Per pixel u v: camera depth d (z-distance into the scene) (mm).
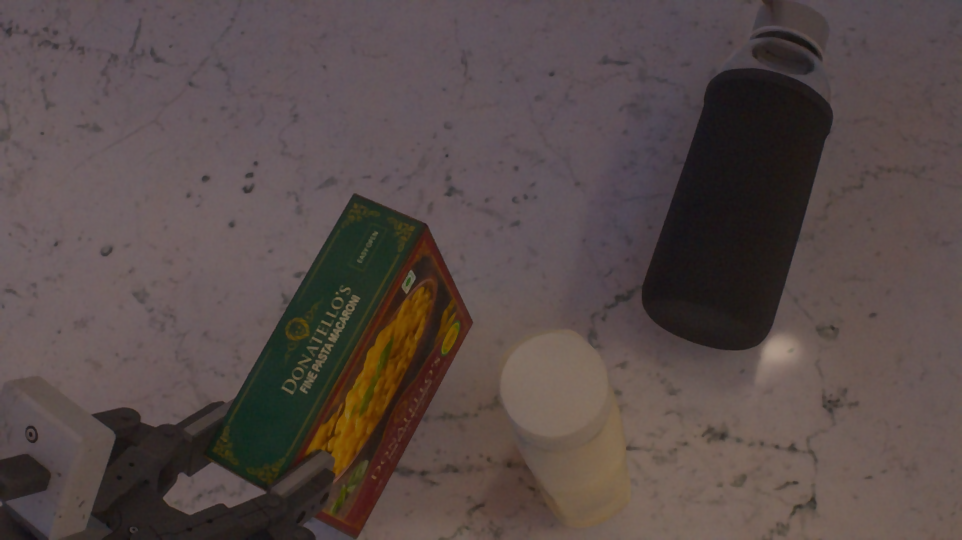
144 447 407
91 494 303
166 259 619
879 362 534
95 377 597
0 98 687
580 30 636
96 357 602
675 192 540
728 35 620
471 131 621
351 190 618
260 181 629
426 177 614
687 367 549
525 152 610
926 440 514
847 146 582
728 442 531
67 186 650
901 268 551
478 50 641
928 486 505
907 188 567
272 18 674
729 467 526
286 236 613
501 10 650
